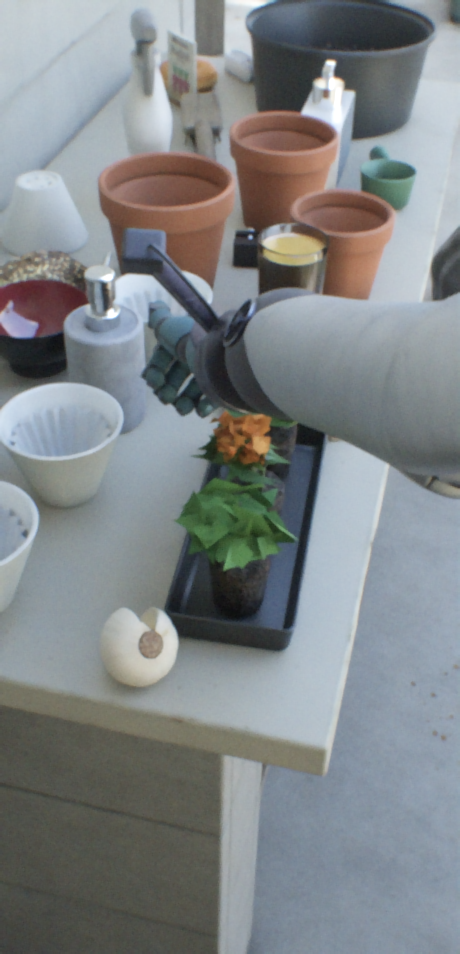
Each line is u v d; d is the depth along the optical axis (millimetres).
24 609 787
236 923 1155
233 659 755
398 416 341
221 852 907
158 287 1051
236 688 734
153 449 943
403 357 345
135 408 951
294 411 504
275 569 822
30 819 951
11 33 1299
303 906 1438
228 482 751
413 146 1510
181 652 759
